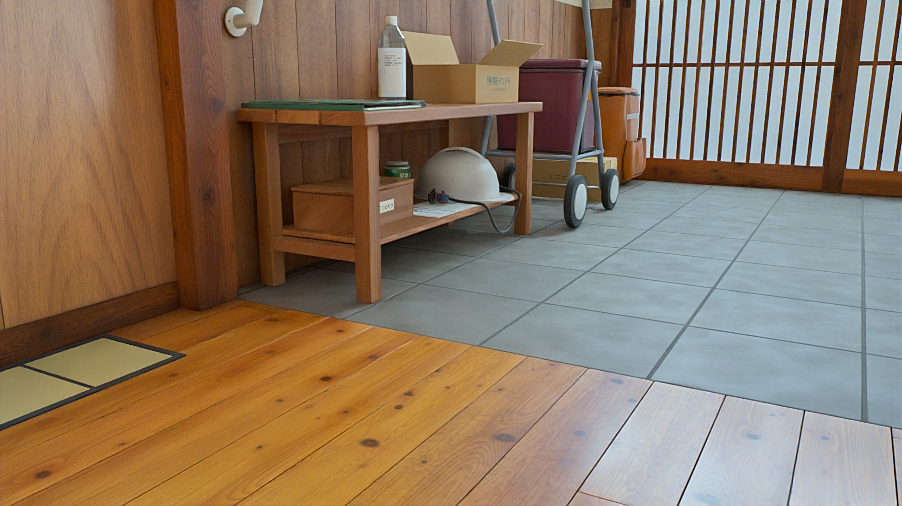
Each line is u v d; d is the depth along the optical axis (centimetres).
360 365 119.5
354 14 189.5
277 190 162.4
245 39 157.3
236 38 155.0
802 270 181.3
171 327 137.6
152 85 138.0
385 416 101.3
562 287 165.5
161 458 89.7
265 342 129.9
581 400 106.6
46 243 123.1
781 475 86.3
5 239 117.0
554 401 106.2
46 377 113.7
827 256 196.1
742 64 321.7
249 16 149.9
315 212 163.1
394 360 121.7
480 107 182.6
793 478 85.8
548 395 108.3
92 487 83.3
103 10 127.4
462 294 159.7
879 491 83.0
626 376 115.4
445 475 86.1
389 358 122.5
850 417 101.4
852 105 301.5
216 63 143.5
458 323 140.5
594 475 86.2
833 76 306.1
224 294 152.4
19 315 120.4
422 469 87.4
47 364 118.9
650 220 246.7
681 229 231.7
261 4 150.1
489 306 151.2
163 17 135.5
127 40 132.2
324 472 86.7
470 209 191.9
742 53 320.8
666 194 304.6
